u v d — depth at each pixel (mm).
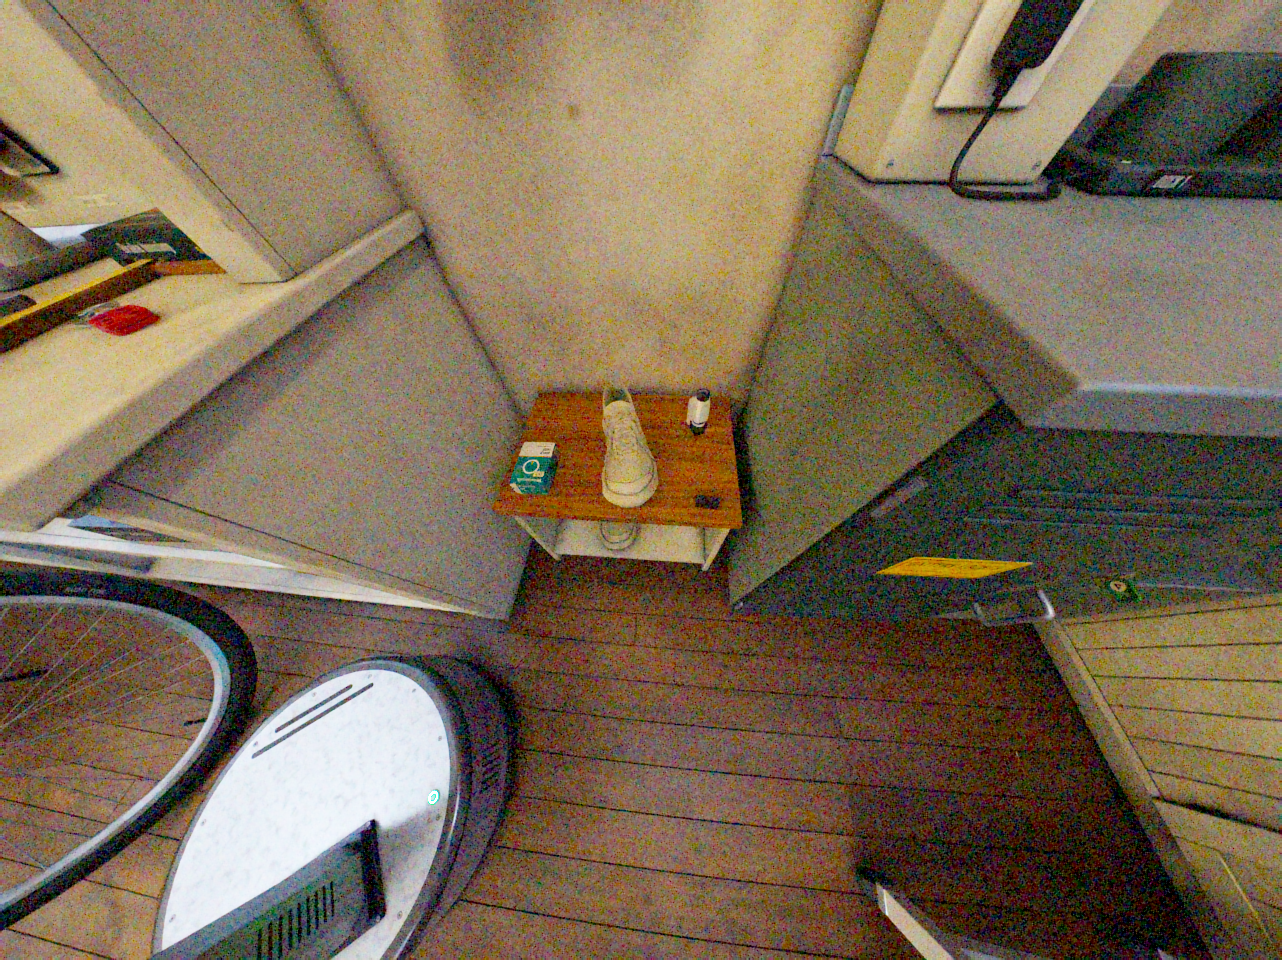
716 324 607
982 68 229
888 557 354
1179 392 123
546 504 607
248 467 303
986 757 664
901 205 262
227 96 268
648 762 690
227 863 442
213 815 473
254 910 322
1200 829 492
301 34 318
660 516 583
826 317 371
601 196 445
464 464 651
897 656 786
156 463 244
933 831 604
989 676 750
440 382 567
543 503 609
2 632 890
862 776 659
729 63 331
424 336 522
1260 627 462
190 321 284
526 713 750
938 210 252
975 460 188
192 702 777
